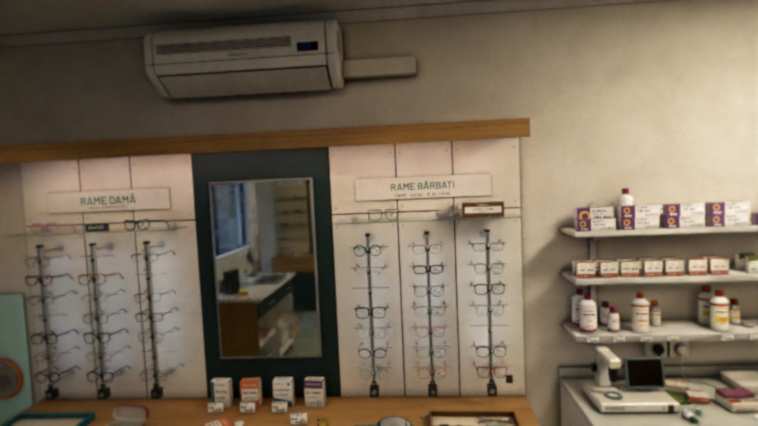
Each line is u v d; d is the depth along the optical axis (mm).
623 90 2088
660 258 2038
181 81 2069
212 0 1941
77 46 2263
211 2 1961
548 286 2171
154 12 2043
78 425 2043
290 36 1974
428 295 2068
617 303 2152
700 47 2052
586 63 2092
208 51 2004
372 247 2103
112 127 2277
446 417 2011
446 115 2154
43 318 2200
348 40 2164
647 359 1918
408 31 2141
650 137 2093
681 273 1954
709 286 2043
